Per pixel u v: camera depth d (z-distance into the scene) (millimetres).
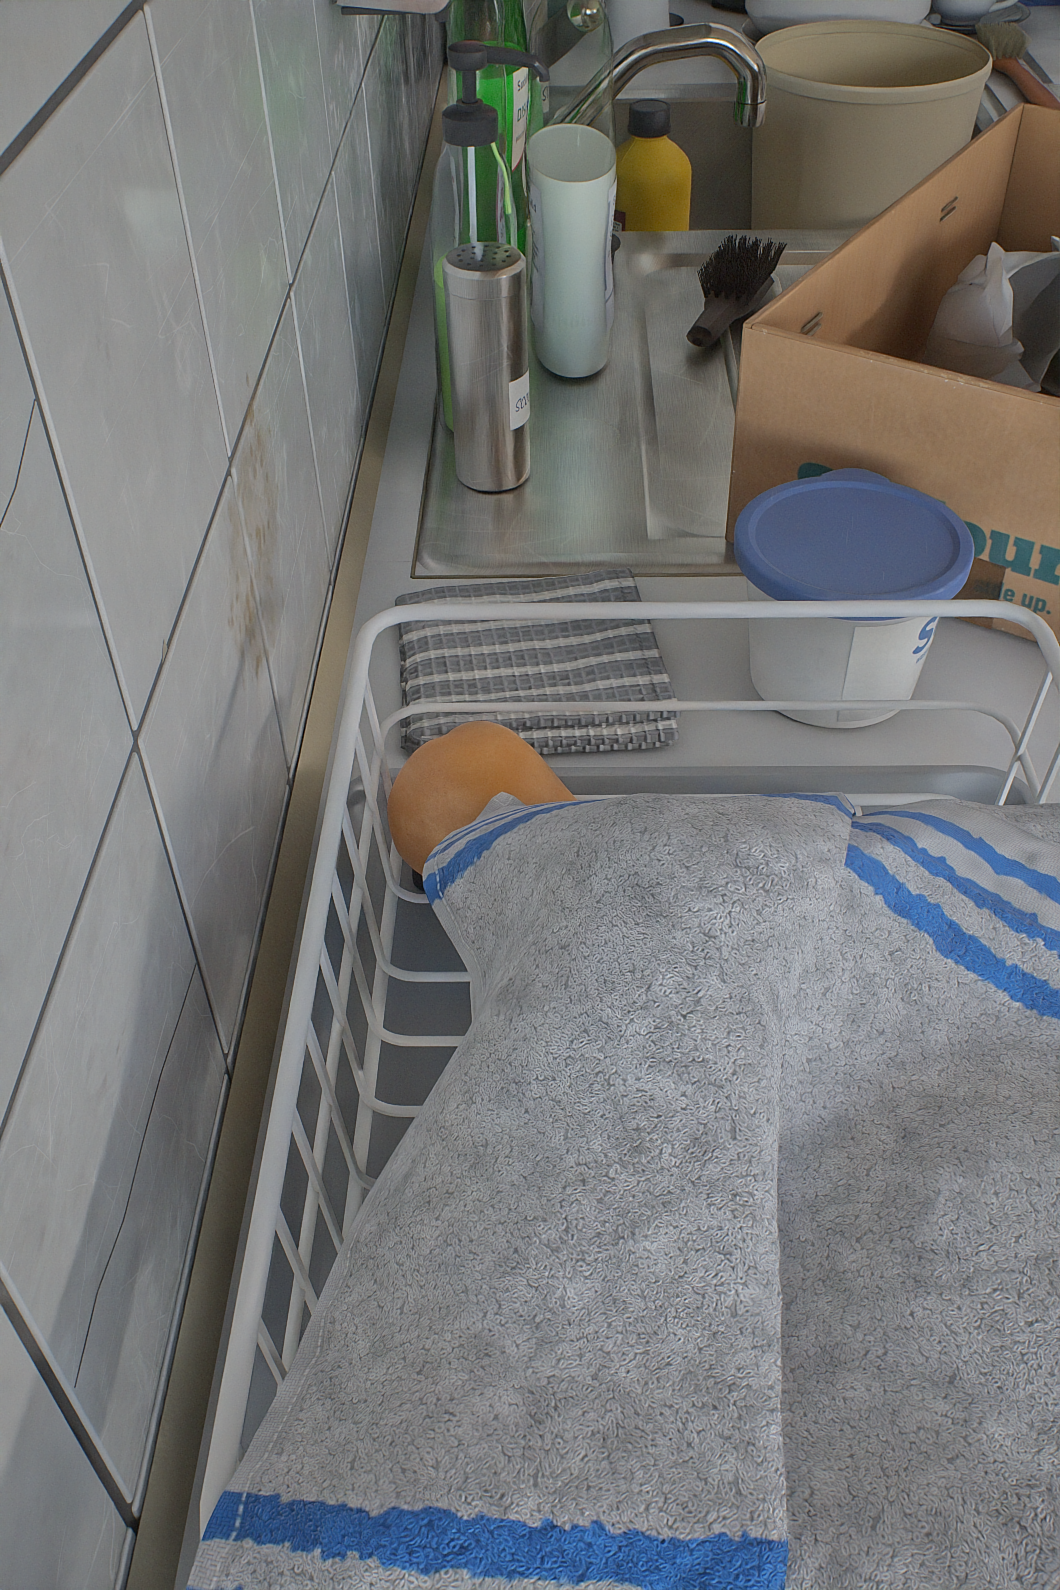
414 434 889
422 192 1178
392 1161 377
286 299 631
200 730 475
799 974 365
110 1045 381
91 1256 365
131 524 401
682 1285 314
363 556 785
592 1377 302
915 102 1164
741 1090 338
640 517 807
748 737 667
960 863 412
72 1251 351
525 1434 292
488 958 422
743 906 359
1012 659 707
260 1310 332
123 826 393
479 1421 295
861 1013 384
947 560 625
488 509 817
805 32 1303
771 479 743
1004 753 655
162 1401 426
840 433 704
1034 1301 323
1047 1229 337
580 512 812
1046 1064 379
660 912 360
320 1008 534
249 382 552
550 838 405
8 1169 311
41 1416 330
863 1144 366
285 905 585
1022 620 527
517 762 527
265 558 578
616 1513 280
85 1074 361
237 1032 526
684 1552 275
